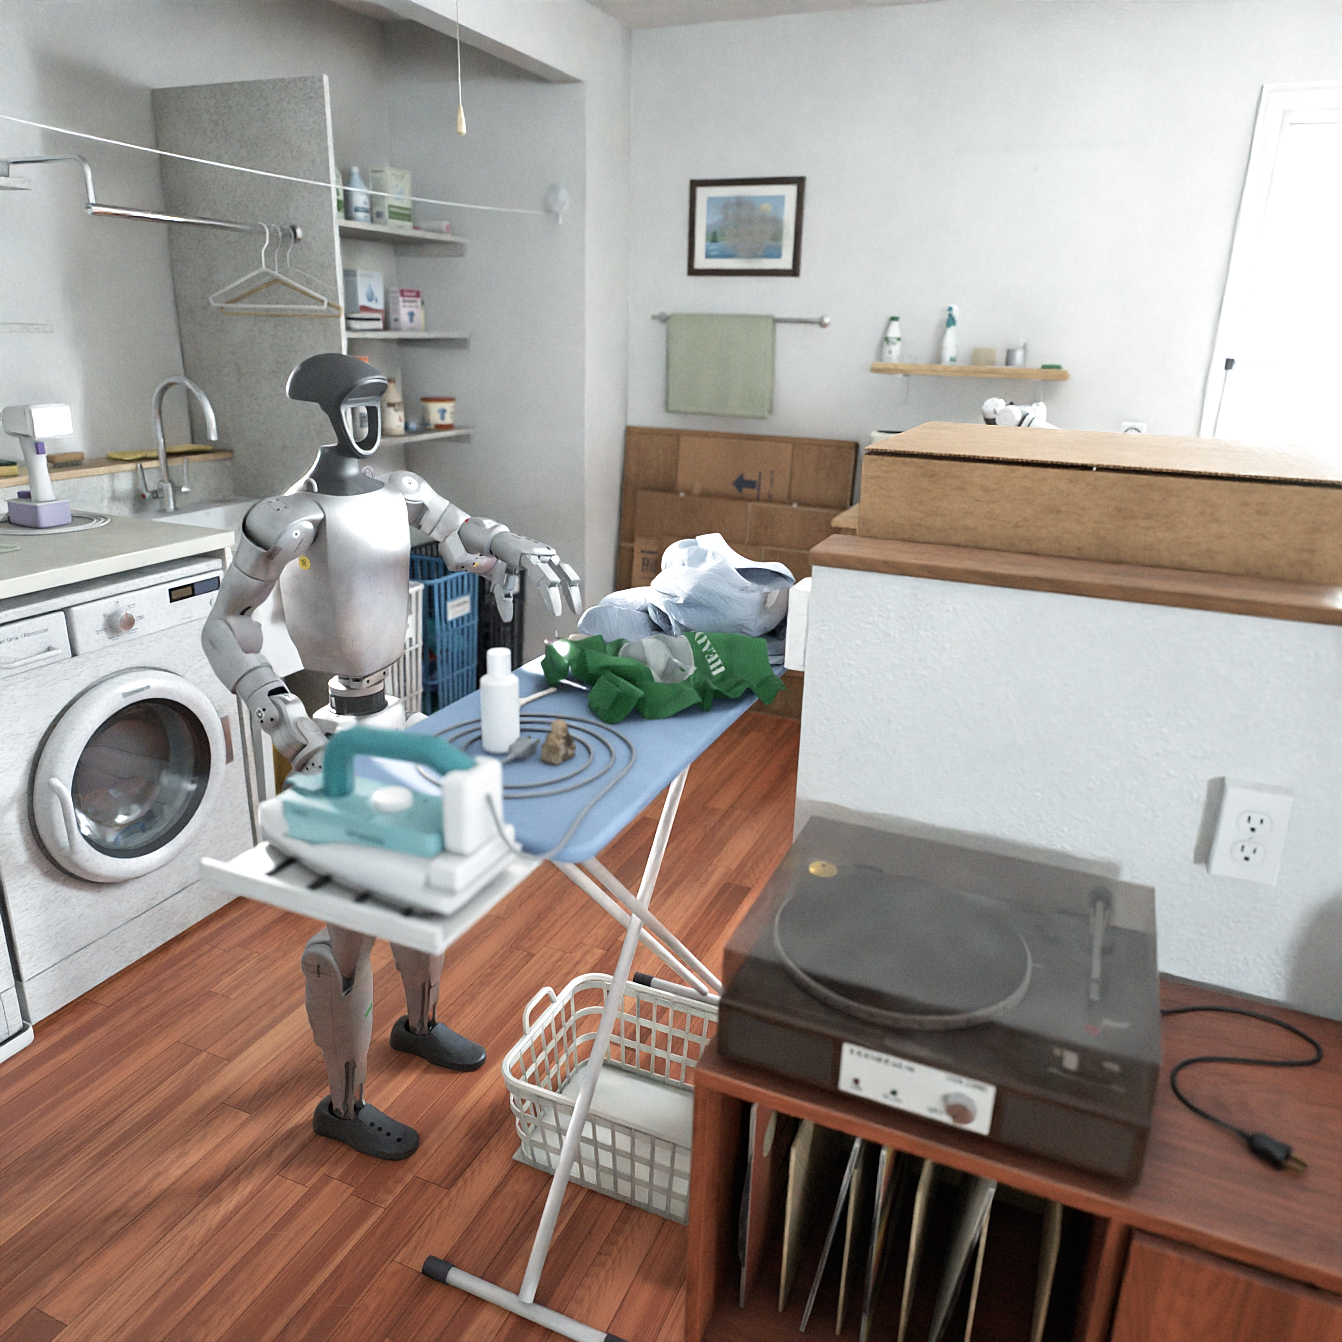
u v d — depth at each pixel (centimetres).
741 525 376.4
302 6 322.1
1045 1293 113.9
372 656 160.1
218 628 146.8
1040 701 128.7
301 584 152.8
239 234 279.3
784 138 345.8
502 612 156.8
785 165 348.0
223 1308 148.4
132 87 273.5
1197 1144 103.4
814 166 344.4
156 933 228.5
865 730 139.3
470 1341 144.5
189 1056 198.4
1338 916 121.7
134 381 287.0
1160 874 128.7
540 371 367.7
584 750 124.7
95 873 206.2
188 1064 196.2
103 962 216.6
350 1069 174.3
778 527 371.0
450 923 90.7
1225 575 125.6
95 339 274.4
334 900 90.5
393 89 360.3
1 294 250.0
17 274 252.8
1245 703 119.3
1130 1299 97.0
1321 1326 90.1
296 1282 152.6
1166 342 317.5
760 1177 129.1
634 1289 153.0
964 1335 128.3
